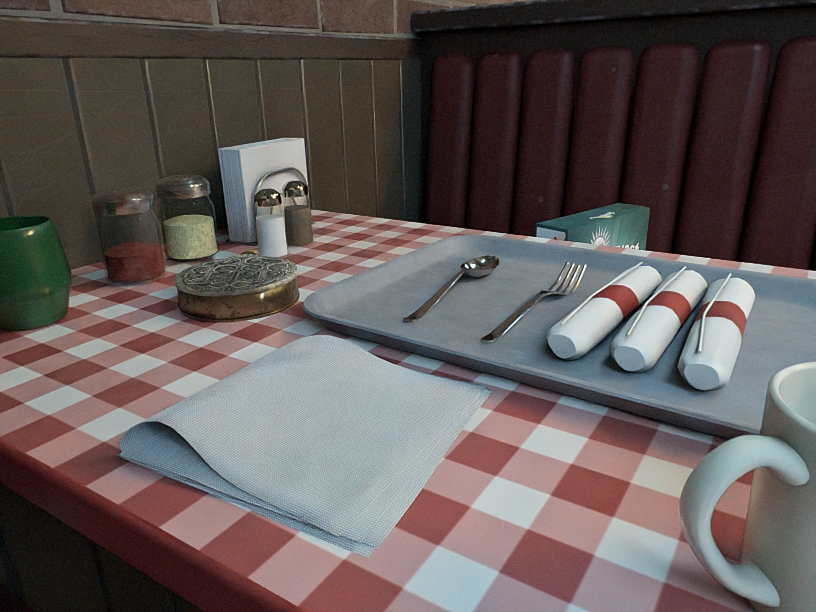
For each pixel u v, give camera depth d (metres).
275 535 0.312
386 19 1.195
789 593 0.241
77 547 0.834
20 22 0.668
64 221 0.744
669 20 1.039
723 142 1.021
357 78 1.150
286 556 0.298
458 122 1.274
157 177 0.837
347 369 0.450
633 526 0.312
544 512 0.323
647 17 1.048
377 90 1.205
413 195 1.377
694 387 0.427
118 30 0.757
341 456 0.365
